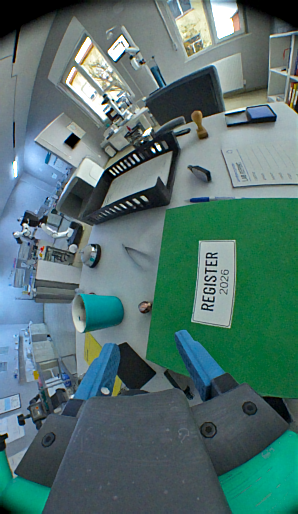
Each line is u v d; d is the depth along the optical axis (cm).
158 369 18.7
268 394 6.6
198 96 19.1
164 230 19.0
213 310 12.9
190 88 16.8
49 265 132.1
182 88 17.6
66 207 99.2
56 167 309.4
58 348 272.9
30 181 321.3
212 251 14.3
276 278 9.5
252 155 14.0
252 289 10.9
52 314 331.5
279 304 8.9
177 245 17.2
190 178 21.7
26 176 295.9
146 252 24.6
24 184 302.2
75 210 109.6
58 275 134.6
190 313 14.4
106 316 20.8
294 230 8.6
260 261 10.9
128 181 33.2
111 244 32.2
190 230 16.5
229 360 10.4
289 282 8.6
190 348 6.5
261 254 10.9
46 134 120.1
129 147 230.5
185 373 12.6
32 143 171.9
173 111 30.3
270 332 8.8
